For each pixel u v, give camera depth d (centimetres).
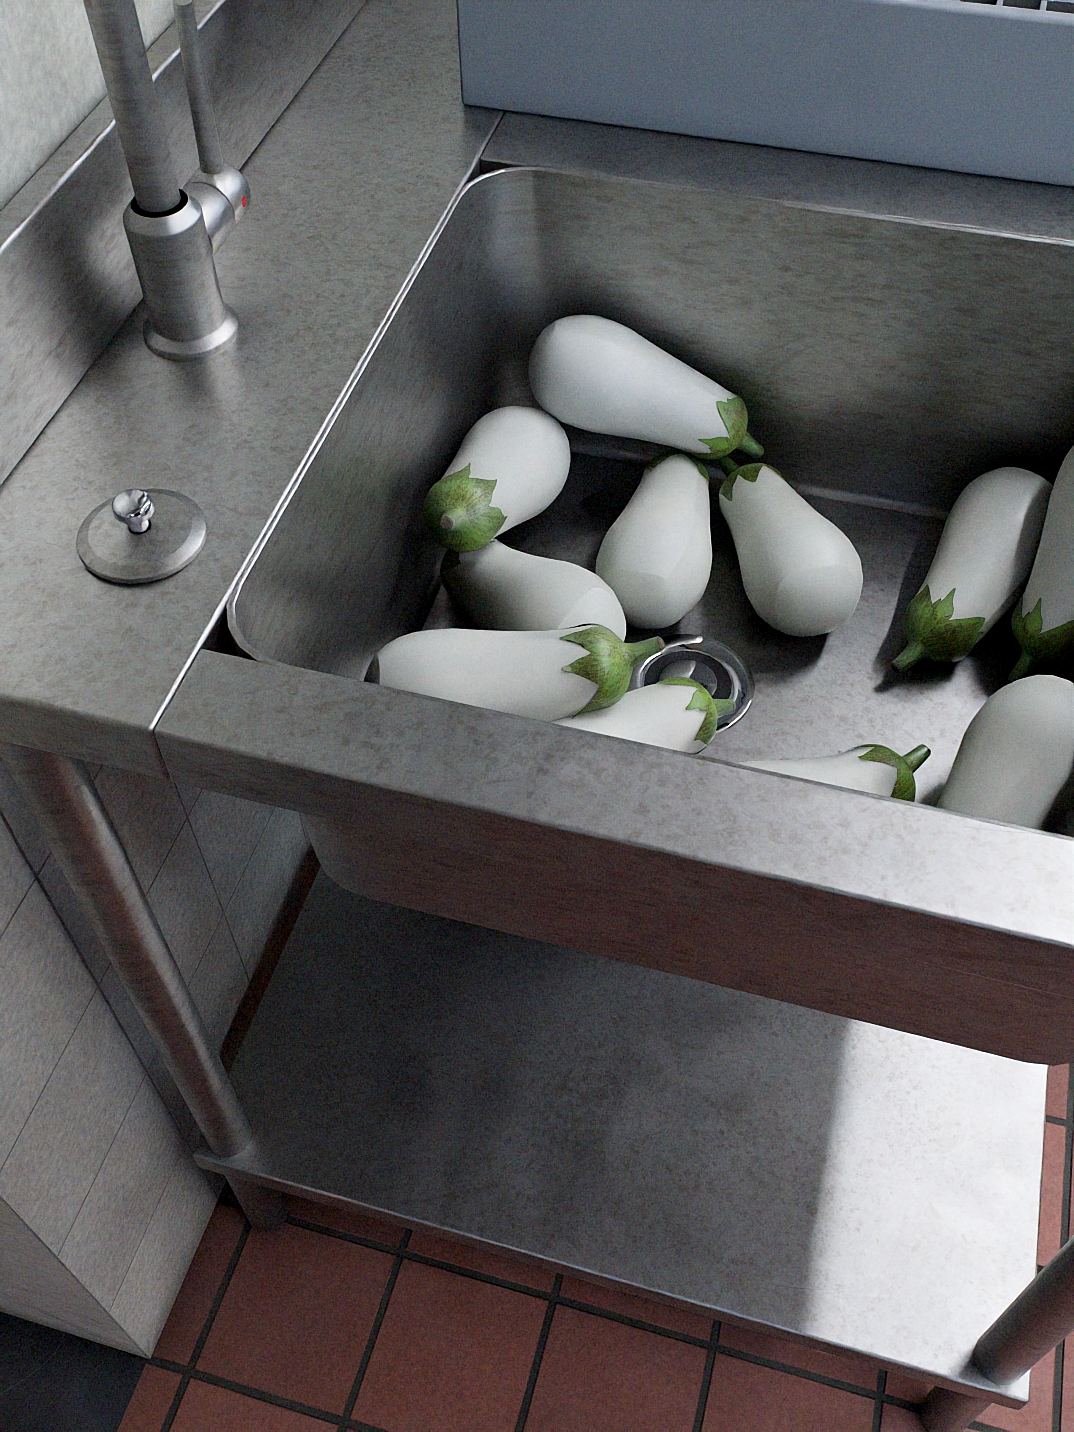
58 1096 96.9
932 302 88.8
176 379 76.8
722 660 92.3
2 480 71.5
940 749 87.6
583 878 60.9
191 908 112.8
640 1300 128.4
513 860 61.4
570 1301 128.4
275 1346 126.4
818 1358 125.2
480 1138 117.5
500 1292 129.0
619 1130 117.8
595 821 58.4
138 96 67.5
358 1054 122.4
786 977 74.4
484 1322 127.4
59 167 71.8
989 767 78.7
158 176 70.8
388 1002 125.4
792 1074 120.7
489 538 88.2
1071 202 86.1
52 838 78.1
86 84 74.8
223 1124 111.9
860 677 91.4
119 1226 112.4
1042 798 78.0
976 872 56.6
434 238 85.0
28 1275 110.7
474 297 94.0
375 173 89.4
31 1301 119.7
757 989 76.6
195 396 75.9
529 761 60.4
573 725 80.0
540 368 93.4
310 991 126.2
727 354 95.9
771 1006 124.7
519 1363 125.2
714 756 87.5
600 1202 114.1
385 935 129.6
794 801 58.9
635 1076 120.8
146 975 91.3
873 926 57.3
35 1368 125.6
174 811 105.5
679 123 90.9
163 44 79.6
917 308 89.4
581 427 95.6
